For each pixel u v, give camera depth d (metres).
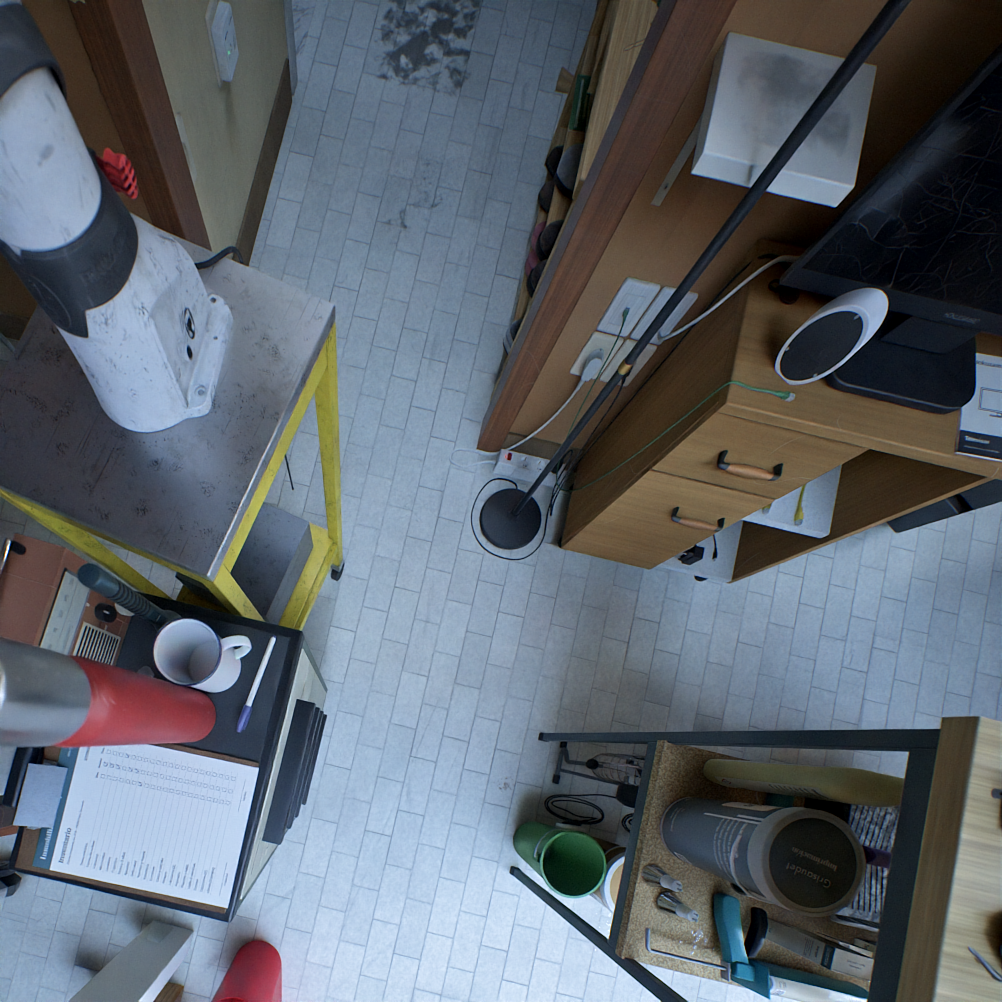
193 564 0.392
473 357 1.114
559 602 1.083
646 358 0.779
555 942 1.040
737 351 0.574
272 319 0.404
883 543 1.098
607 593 1.085
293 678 0.460
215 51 0.798
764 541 0.947
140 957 0.881
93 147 0.668
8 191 0.230
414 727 1.063
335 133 1.142
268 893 1.039
